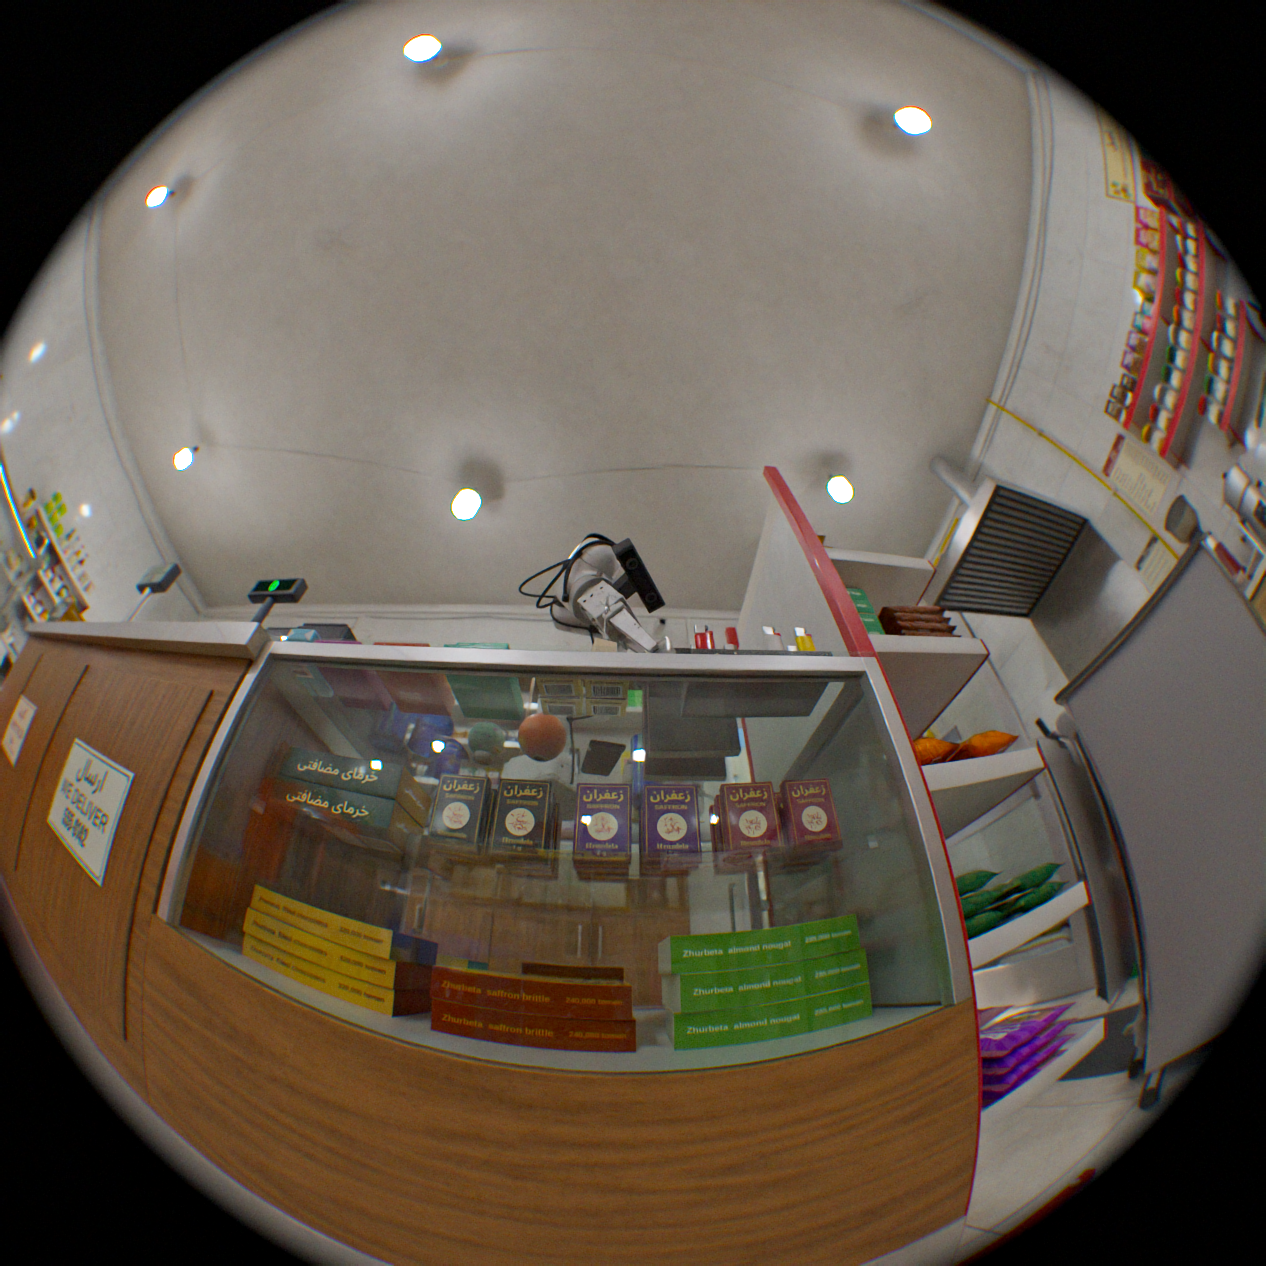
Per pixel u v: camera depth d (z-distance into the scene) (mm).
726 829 442
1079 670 1453
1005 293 1368
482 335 1851
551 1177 126
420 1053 186
